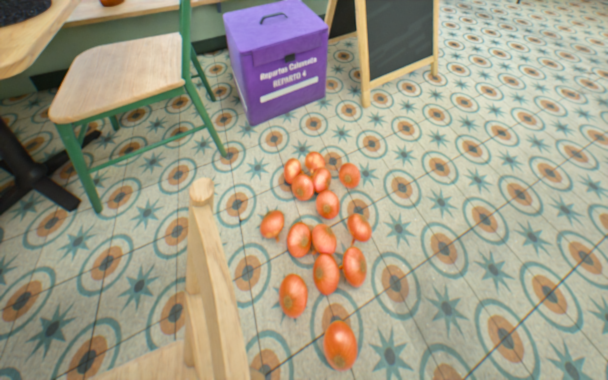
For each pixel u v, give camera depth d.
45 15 0.709
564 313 0.728
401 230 0.894
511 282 0.782
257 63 1.100
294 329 0.698
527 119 1.304
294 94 1.293
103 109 0.793
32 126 1.245
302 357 0.658
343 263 0.773
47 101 1.381
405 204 0.964
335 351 0.625
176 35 1.138
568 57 1.751
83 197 0.976
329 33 1.637
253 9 1.381
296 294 0.707
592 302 0.747
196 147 1.157
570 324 0.710
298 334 0.691
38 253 0.832
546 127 1.264
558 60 1.722
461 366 0.648
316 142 1.183
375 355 0.662
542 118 1.310
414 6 1.396
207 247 0.226
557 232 0.893
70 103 0.800
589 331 0.699
